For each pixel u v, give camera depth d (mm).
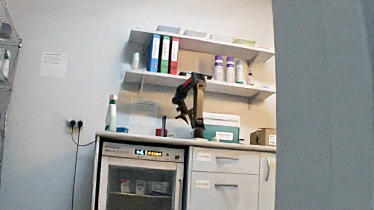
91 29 2731
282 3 141
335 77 85
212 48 2808
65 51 2639
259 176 2178
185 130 2733
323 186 101
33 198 2333
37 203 2333
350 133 77
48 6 2684
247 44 2911
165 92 2763
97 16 2769
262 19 3153
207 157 2122
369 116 70
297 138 121
